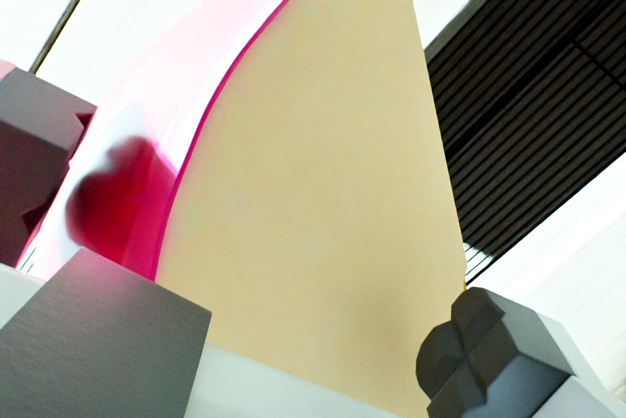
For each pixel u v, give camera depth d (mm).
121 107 83
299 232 81
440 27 431
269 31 74
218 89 69
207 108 68
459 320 95
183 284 67
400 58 95
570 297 152
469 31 854
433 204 106
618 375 154
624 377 154
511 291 157
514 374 83
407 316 103
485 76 867
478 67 865
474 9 700
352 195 89
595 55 822
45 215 79
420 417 108
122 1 490
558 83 842
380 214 94
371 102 90
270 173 76
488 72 864
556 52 844
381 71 92
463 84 878
